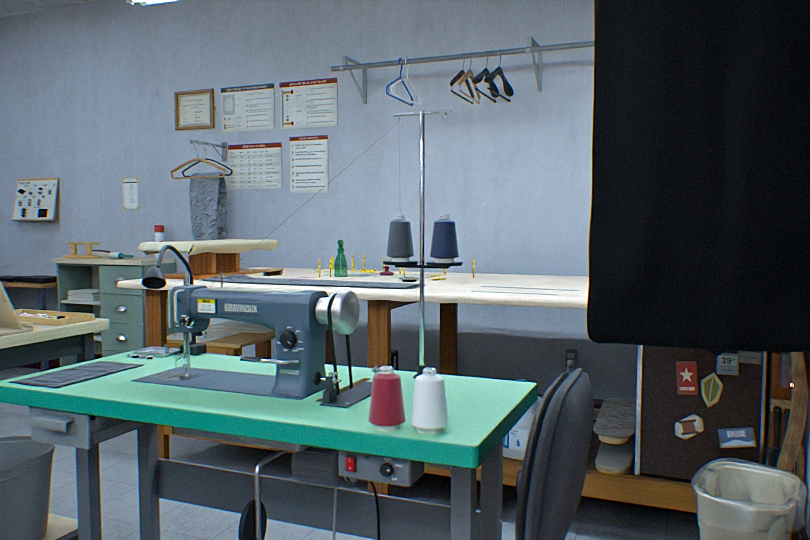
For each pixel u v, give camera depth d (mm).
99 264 4746
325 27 4312
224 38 4604
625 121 1535
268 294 1588
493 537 1621
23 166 5396
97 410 1524
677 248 1537
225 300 1628
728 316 1551
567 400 1098
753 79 1458
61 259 4832
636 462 2436
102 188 5099
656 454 2426
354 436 1280
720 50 1472
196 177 4409
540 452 1033
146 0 3063
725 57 1471
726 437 2335
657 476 2475
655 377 2411
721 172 1491
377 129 4220
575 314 3832
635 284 1576
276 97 4479
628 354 3737
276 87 4475
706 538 1976
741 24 1460
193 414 1422
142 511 2036
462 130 4014
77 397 1545
